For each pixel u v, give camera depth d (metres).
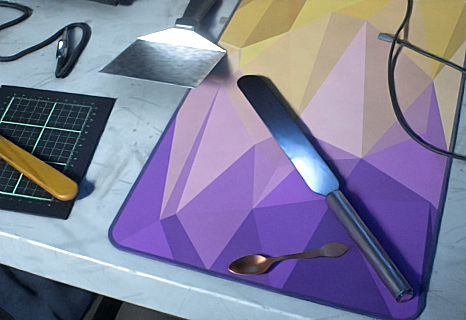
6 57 0.965
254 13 1.053
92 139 0.874
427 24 1.054
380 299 0.740
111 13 1.046
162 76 0.901
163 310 0.781
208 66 0.940
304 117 0.913
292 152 0.859
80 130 0.883
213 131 0.891
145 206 0.809
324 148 0.879
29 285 1.215
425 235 0.797
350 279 0.756
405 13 1.070
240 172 0.848
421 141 0.887
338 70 0.976
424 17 1.066
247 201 0.820
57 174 0.817
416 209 0.821
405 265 0.770
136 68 0.916
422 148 0.886
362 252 0.769
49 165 0.827
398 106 0.934
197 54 0.973
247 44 1.005
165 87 0.945
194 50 0.985
